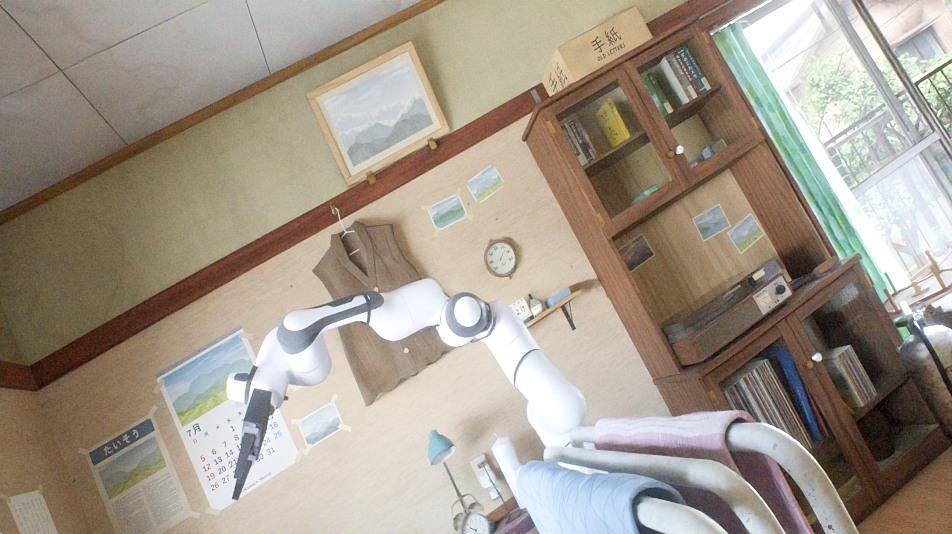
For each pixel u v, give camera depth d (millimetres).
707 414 522
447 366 2425
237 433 2275
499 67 2711
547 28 2779
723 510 535
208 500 2219
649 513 432
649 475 534
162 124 2420
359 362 2328
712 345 2142
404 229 2512
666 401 2461
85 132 2203
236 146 2489
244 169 2475
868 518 2134
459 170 2593
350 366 2313
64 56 1861
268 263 2414
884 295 2755
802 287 2350
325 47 2595
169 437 2246
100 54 1936
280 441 2289
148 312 2300
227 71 2370
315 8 2346
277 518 2240
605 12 2835
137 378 2271
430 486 2329
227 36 2204
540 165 2587
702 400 2189
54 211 2347
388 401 2370
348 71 2615
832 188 2801
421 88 2567
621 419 717
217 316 2351
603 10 2835
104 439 2216
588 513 533
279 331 1433
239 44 2277
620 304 2459
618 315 2521
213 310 2353
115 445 2215
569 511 588
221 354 2322
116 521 2168
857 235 2789
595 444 767
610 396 2487
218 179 2453
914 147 3035
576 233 2549
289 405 2321
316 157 2523
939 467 2161
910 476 2193
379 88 2525
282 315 2382
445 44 2698
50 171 2271
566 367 2487
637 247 2589
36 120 2017
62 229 2338
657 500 437
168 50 2096
